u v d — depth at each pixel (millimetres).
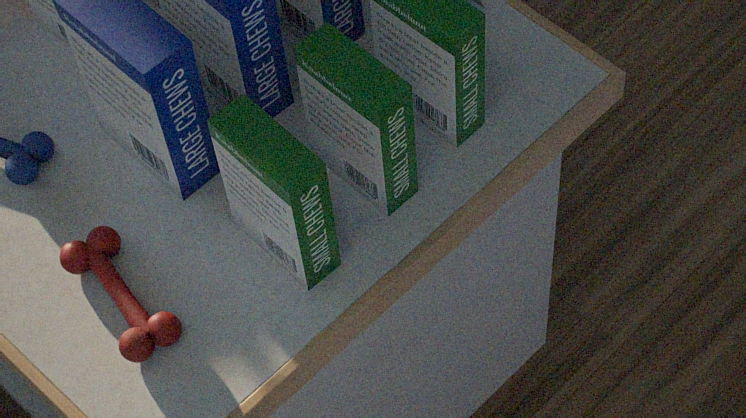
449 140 1451
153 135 1350
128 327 1349
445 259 1548
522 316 1862
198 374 1322
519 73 1501
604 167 2358
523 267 1751
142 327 1318
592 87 1490
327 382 1508
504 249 1665
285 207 1254
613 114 2415
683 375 2157
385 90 1278
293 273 1365
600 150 2376
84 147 1459
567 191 2334
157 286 1372
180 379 1319
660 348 2181
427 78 1392
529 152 1447
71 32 1327
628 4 2542
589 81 1494
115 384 1318
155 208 1419
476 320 1739
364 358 1544
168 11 1430
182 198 1419
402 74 1424
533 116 1472
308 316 1352
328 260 1357
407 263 1380
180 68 1286
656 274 2250
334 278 1374
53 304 1363
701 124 2401
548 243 1767
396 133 1315
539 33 1529
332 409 1563
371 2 1370
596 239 2285
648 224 2299
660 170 2353
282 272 1378
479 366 1853
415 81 1414
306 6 1462
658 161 2363
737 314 2210
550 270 1835
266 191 1264
